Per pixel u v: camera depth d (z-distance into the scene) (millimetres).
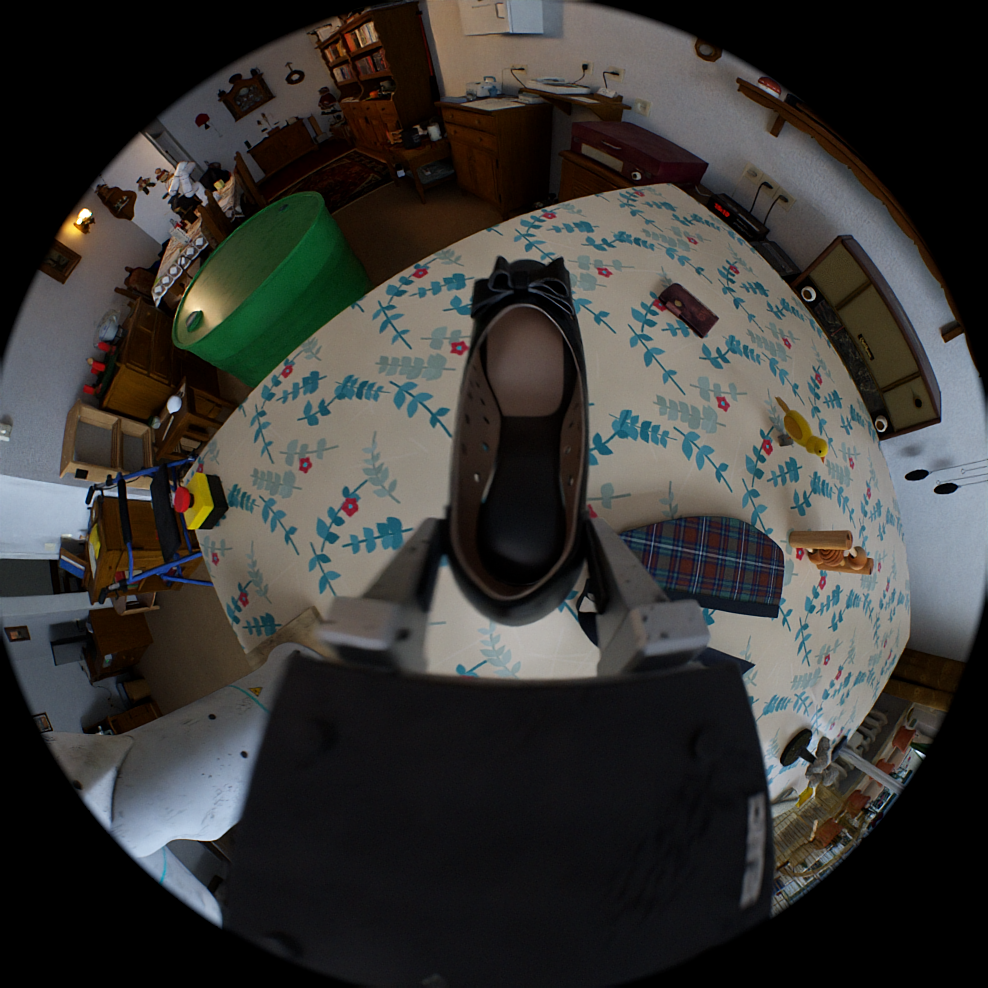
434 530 96
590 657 313
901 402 225
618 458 331
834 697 241
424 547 86
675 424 328
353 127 1319
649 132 415
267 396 386
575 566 88
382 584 71
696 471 321
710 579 284
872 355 267
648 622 53
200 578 1352
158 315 914
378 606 60
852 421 291
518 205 1258
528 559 136
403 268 1398
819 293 336
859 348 300
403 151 991
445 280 375
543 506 142
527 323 193
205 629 1321
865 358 295
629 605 61
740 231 479
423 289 377
